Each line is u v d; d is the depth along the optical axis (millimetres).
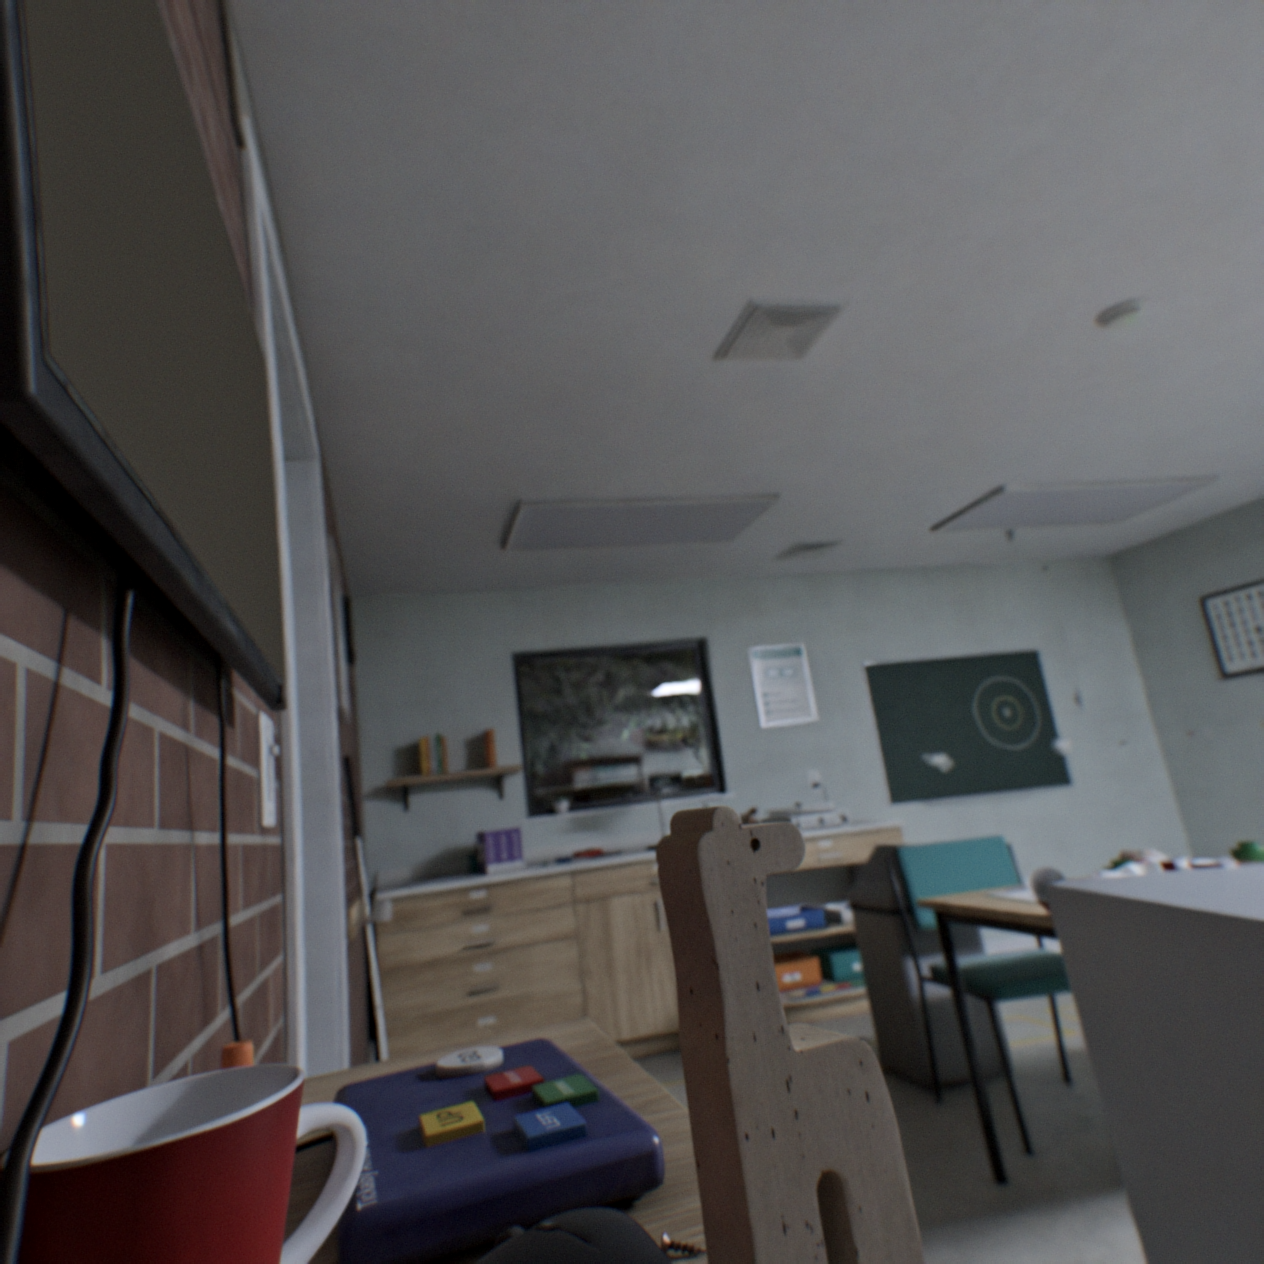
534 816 4877
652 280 2300
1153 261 2576
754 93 1769
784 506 4206
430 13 1531
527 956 4055
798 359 2798
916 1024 3361
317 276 2139
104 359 330
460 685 4853
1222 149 2166
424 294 2246
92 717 434
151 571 411
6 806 337
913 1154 2804
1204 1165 1279
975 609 5802
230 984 654
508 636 4983
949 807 5429
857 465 3798
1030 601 5919
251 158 1333
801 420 3265
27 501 377
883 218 2192
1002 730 5631
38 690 372
